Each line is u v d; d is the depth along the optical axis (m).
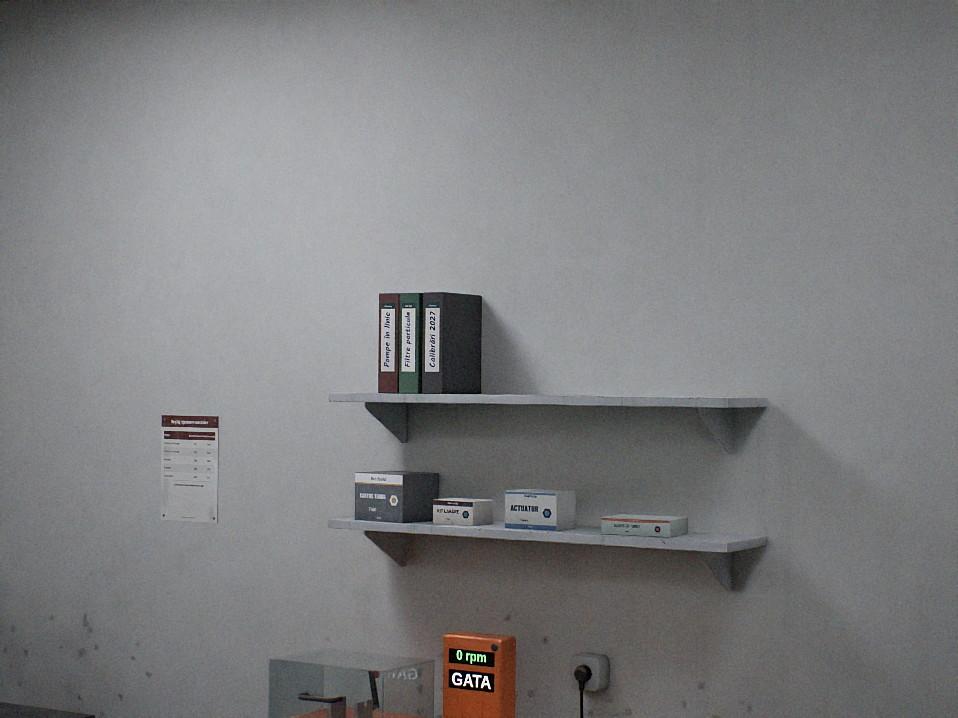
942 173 4.004
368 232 4.829
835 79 4.139
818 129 4.159
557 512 4.311
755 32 4.246
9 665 5.518
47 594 5.437
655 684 4.359
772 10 4.224
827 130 4.148
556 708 4.503
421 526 4.460
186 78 5.176
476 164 4.651
